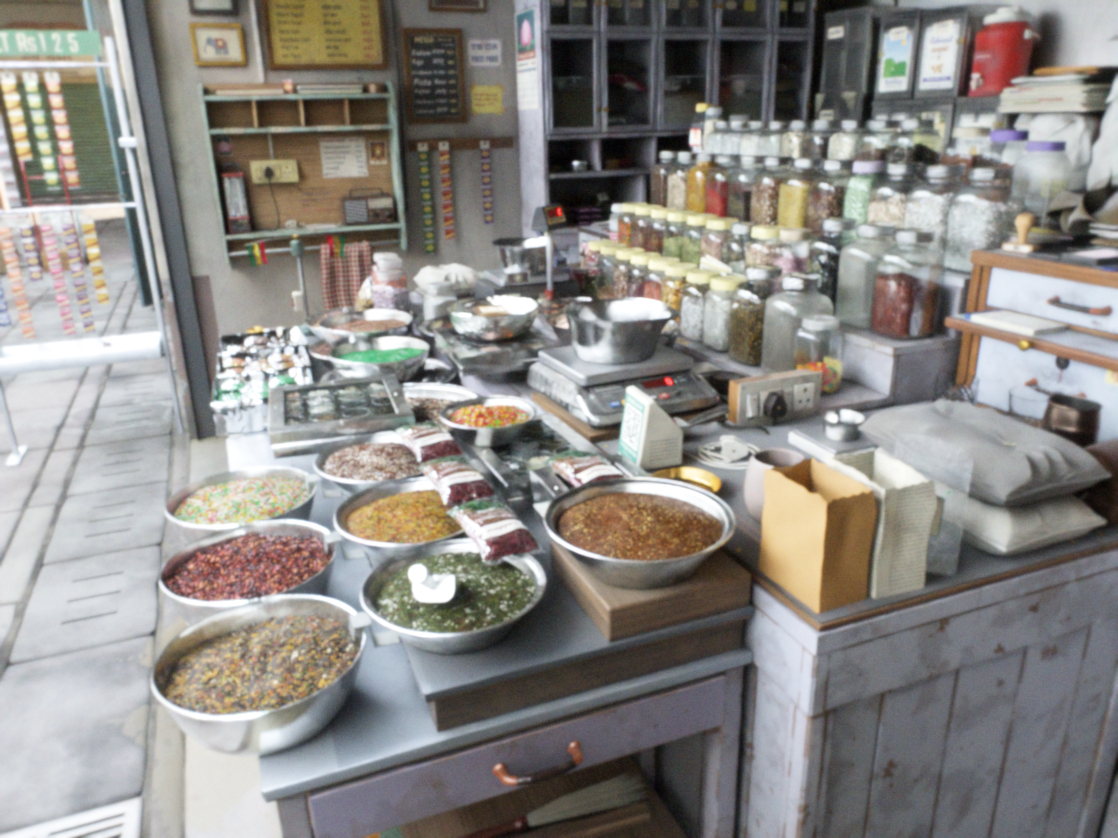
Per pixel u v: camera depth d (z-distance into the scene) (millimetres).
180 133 3547
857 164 2033
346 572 1377
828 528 998
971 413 1267
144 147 3514
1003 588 1113
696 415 1703
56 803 1828
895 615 1049
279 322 3932
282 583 1202
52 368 3630
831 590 1030
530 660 1026
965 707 1177
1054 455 1125
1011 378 1658
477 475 1351
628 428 1483
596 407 1630
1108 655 1270
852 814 1157
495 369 1888
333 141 3769
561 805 1362
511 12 3892
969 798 1250
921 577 1073
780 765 1144
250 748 945
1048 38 3419
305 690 980
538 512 1372
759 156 2431
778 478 1070
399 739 1002
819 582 1018
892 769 1157
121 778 1894
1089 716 1303
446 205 4020
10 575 2774
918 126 2132
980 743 1217
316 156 3764
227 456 3724
